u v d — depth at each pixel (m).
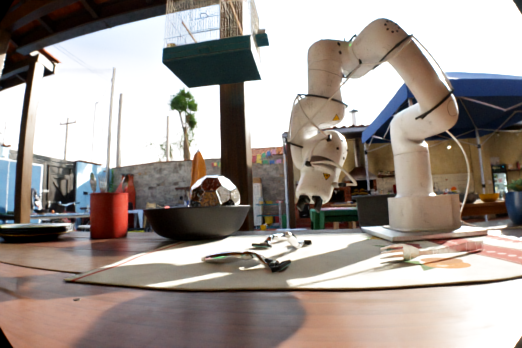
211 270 0.337
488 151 7.828
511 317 0.142
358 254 0.400
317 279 0.279
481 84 2.341
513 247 0.337
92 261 0.396
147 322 0.184
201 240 0.634
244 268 0.341
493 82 2.320
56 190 8.390
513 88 2.276
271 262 0.335
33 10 1.721
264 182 9.663
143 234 0.814
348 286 0.249
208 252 0.468
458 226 0.525
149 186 10.380
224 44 0.951
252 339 0.159
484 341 0.124
